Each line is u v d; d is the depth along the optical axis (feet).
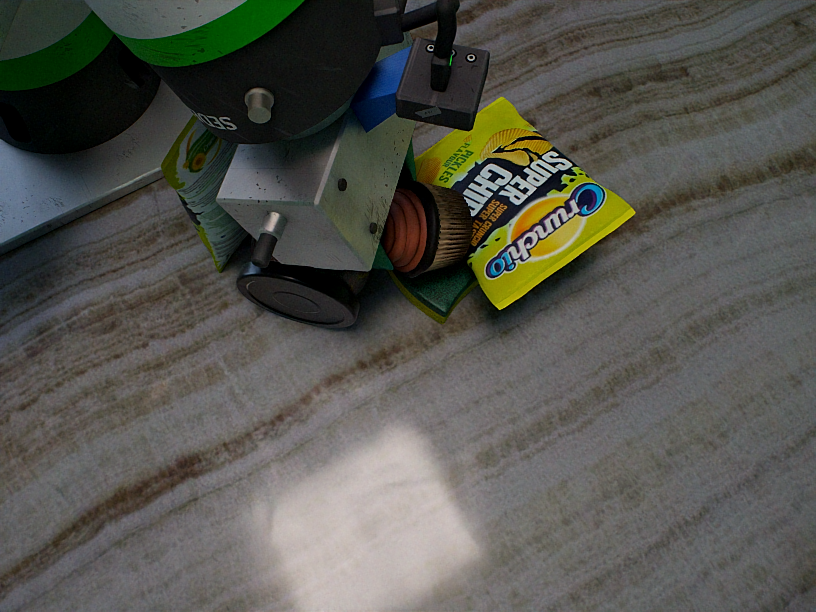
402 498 1.436
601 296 1.619
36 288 1.594
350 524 1.414
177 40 0.755
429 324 1.583
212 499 1.426
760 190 1.741
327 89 0.879
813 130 1.816
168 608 1.346
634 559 1.400
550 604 1.365
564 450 1.481
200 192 1.256
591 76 1.864
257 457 1.461
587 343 1.574
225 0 0.718
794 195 1.738
